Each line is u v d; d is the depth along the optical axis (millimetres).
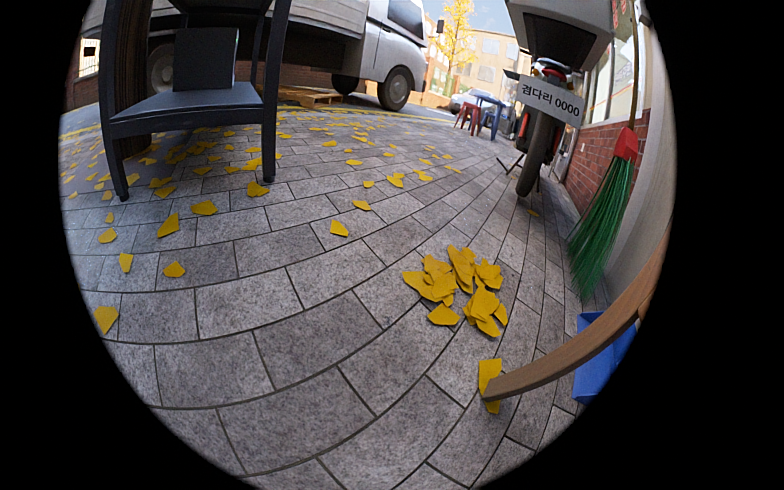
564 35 363
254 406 89
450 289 327
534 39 543
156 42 838
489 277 351
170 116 292
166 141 572
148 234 207
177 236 257
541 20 397
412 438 84
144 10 234
